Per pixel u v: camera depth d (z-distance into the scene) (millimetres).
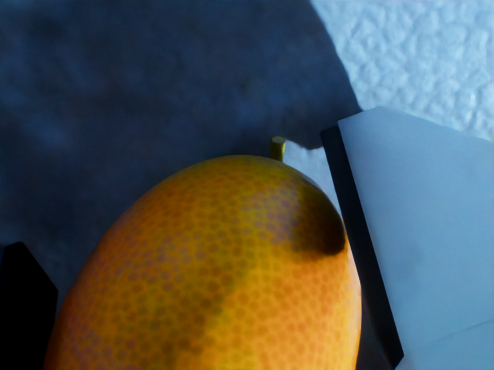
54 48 83
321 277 77
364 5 85
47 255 97
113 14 82
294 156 94
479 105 93
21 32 82
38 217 94
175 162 92
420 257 65
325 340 76
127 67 85
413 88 91
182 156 92
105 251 77
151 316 70
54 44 83
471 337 53
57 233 95
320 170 95
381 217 71
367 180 76
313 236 79
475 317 58
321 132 88
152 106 88
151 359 69
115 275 74
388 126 83
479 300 59
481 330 53
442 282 62
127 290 72
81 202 93
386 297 68
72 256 97
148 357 69
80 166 91
